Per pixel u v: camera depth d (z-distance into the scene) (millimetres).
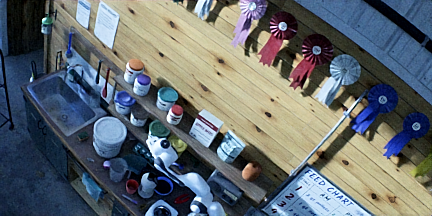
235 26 1819
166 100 2175
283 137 1950
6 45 3901
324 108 1708
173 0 1947
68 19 2787
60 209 2836
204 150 2128
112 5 2340
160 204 2380
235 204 2298
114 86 2637
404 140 1471
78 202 2989
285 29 1606
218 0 1805
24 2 3591
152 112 2206
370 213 1769
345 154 1745
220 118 2183
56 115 2948
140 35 2294
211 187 2259
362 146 1656
